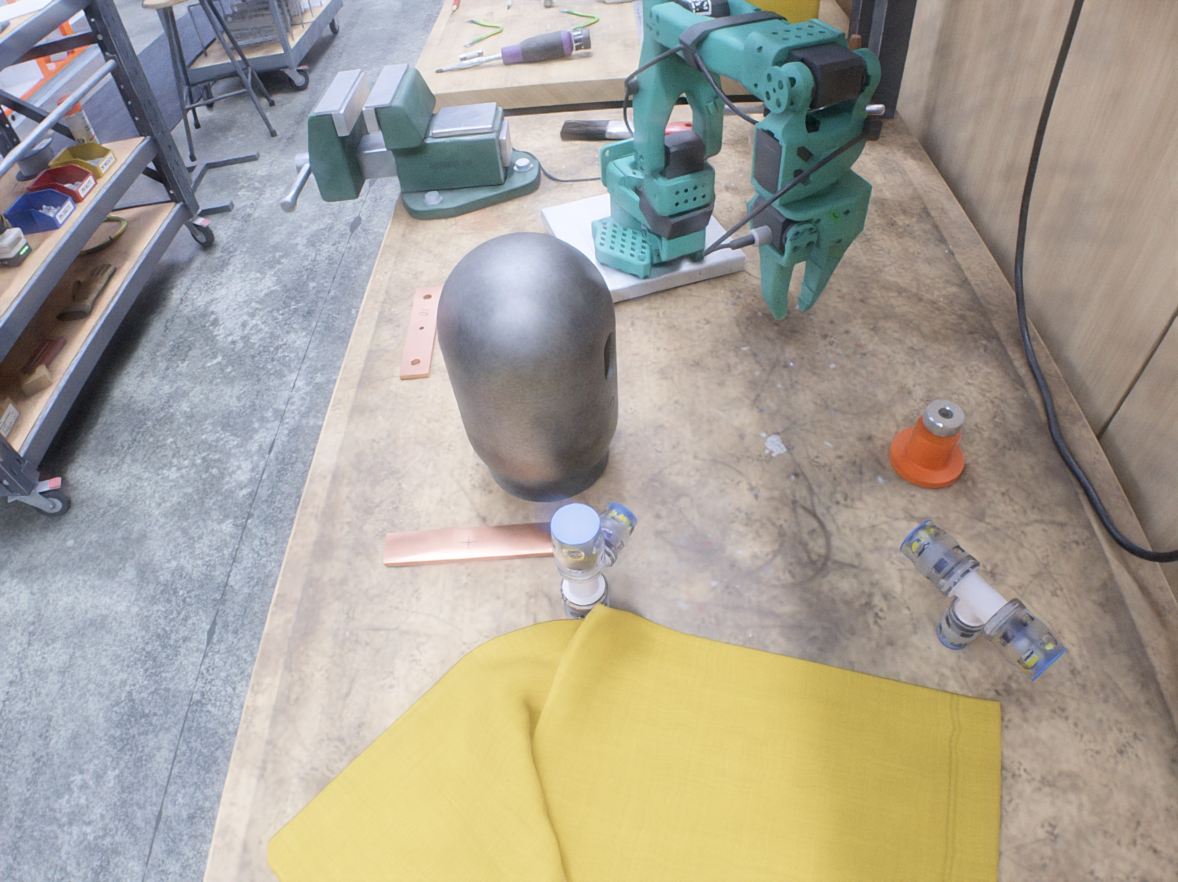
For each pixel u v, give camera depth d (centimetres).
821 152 38.4
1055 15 55.3
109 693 140.7
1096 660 40.7
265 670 45.6
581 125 86.6
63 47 190.5
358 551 51.0
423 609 47.6
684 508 51.1
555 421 44.5
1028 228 64.8
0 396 176.0
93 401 200.7
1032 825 35.3
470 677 43.5
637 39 107.2
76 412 198.4
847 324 61.8
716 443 54.6
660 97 50.7
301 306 219.1
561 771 39.1
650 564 48.4
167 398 198.1
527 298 39.8
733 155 81.6
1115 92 49.1
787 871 35.4
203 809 124.5
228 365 204.6
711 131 54.4
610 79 98.3
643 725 41.2
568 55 104.9
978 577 39.3
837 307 63.3
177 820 123.2
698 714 41.4
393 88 71.8
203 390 198.7
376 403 60.4
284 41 308.8
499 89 99.6
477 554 49.5
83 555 164.6
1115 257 51.9
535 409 43.4
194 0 485.5
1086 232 55.5
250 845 38.4
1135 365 50.5
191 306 225.6
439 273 71.3
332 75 341.7
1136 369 50.4
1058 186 58.9
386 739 41.9
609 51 104.7
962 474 50.7
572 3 121.0
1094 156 53.1
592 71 100.2
